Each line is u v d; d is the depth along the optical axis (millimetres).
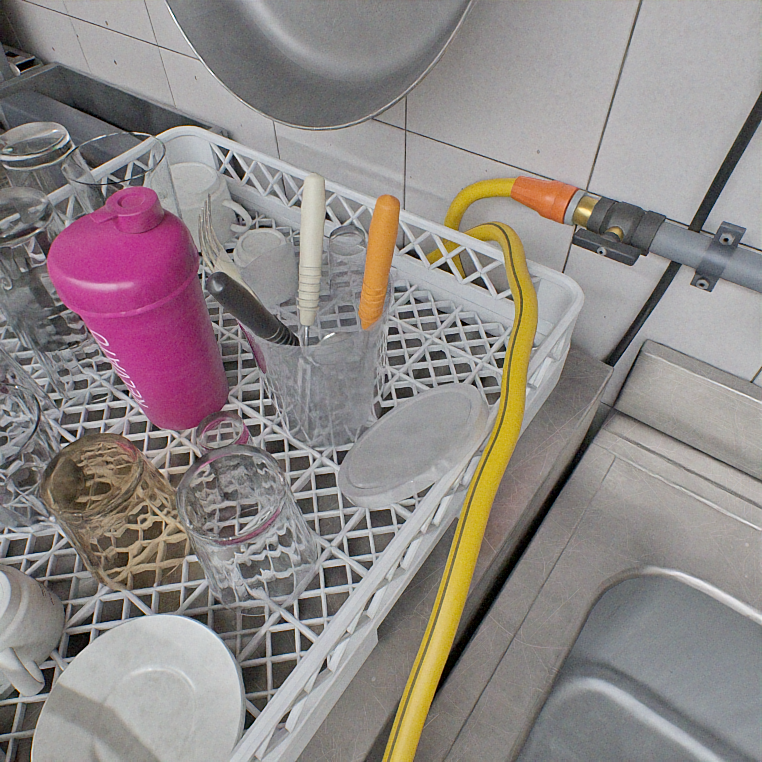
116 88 865
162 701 339
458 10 439
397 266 591
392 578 352
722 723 649
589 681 739
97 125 810
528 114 517
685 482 587
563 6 444
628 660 689
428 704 332
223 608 390
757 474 583
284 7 536
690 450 611
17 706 353
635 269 550
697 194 472
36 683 340
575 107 487
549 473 485
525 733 456
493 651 490
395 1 471
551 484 556
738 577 528
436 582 416
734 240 444
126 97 863
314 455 464
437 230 523
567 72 473
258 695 354
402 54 487
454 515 409
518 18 470
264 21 551
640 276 551
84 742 324
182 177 618
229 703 330
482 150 569
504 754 446
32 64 946
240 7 551
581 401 517
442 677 552
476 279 686
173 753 322
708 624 554
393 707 366
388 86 482
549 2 449
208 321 436
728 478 589
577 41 454
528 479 468
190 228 610
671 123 450
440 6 452
